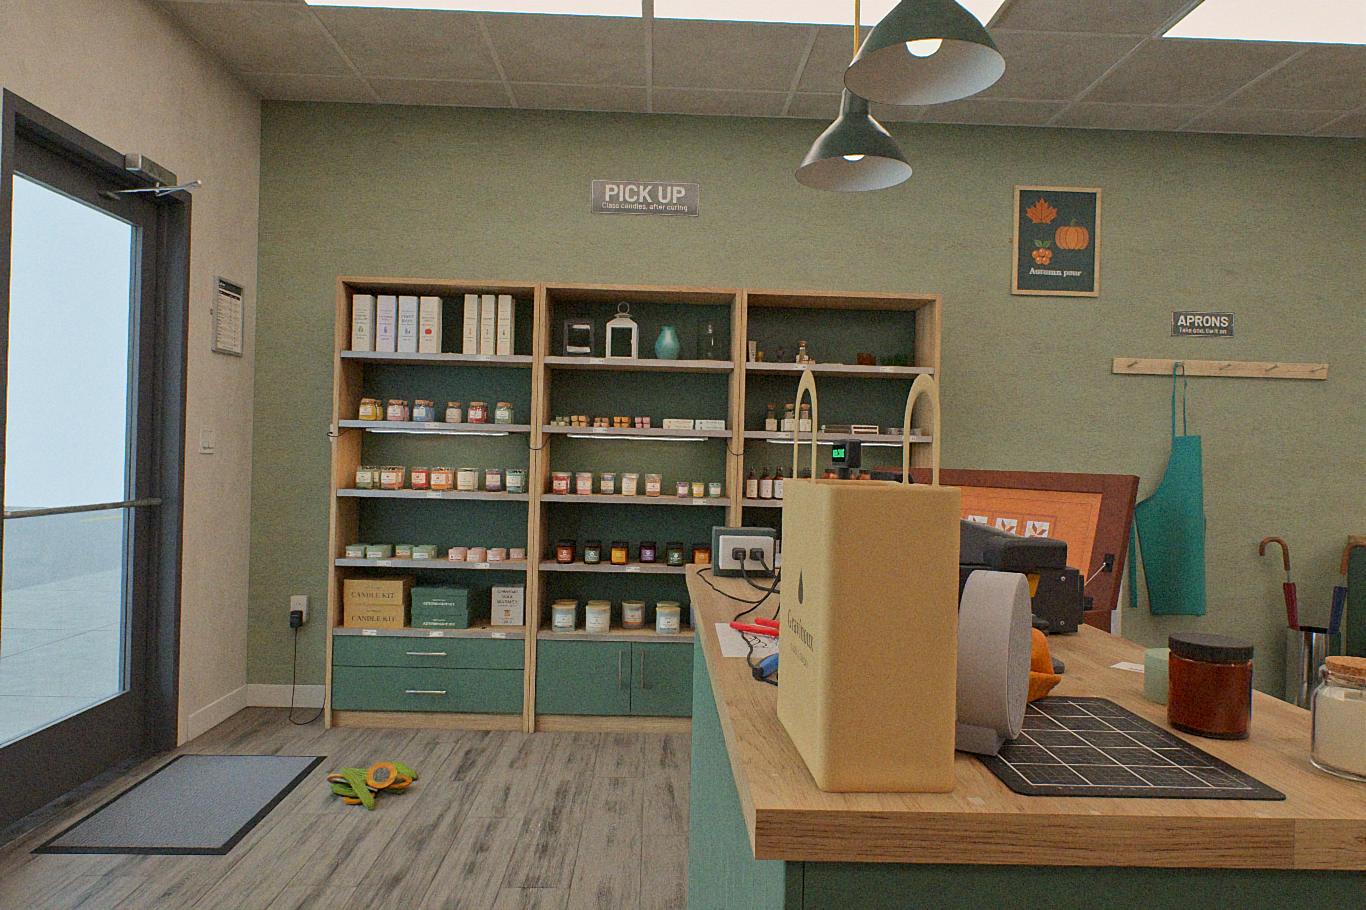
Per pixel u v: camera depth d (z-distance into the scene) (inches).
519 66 144.83
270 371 161.13
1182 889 27.26
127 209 127.92
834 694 27.78
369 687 149.22
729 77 146.90
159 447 135.65
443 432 150.94
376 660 149.24
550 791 124.00
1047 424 164.31
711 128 162.91
